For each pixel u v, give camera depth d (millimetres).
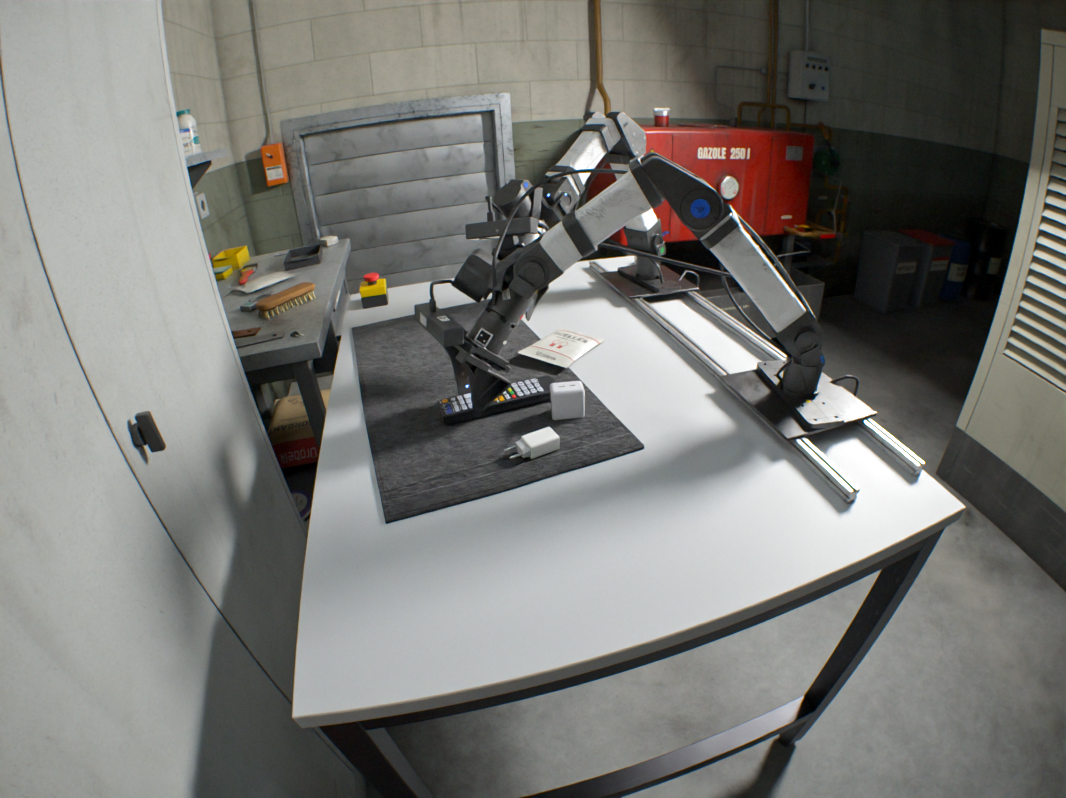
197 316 714
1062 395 1160
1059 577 1173
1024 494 1334
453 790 975
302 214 2276
